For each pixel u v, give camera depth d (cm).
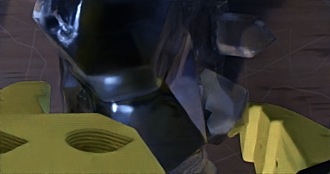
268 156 11.2
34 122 6.5
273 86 14.6
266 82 14.7
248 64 14.8
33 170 5.2
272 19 14.7
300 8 14.6
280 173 10.7
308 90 14.5
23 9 16.1
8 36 16.1
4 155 5.4
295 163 9.8
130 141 5.9
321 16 14.5
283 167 10.5
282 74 14.6
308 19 14.5
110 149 6.0
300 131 10.4
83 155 5.5
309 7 14.6
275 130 11.1
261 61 14.7
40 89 12.2
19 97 11.5
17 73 16.0
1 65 16.1
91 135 6.1
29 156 5.4
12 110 10.8
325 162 8.6
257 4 14.8
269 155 11.2
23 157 5.4
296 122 10.9
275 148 11.1
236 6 14.9
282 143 10.7
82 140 6.1
